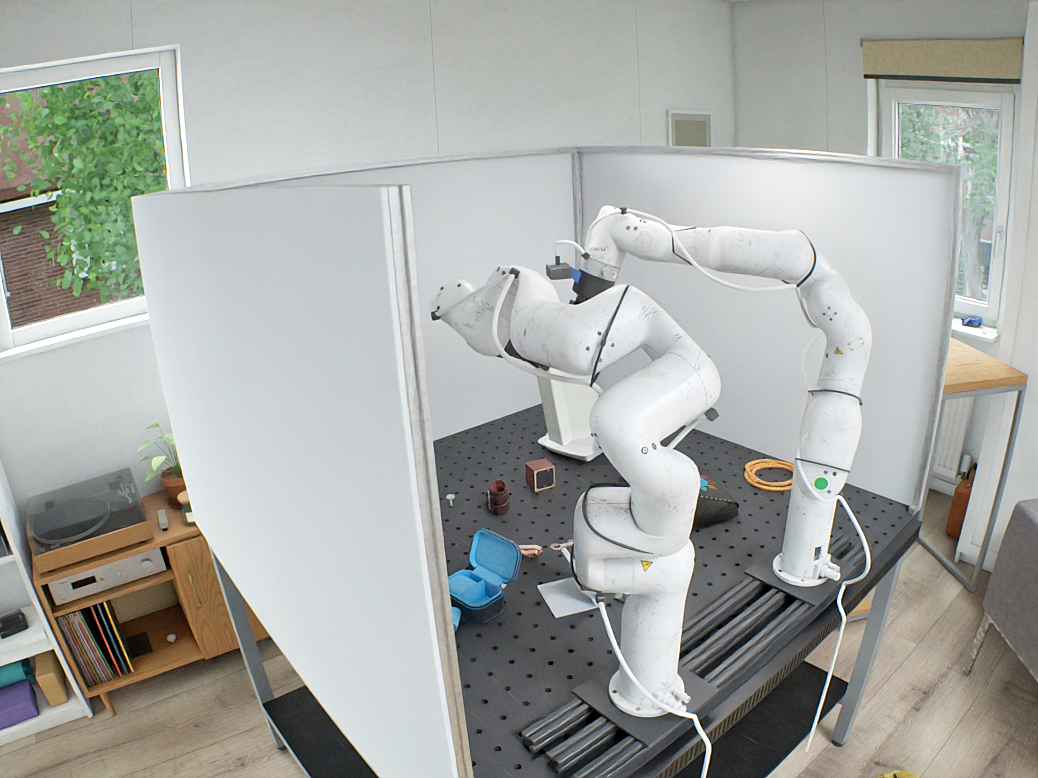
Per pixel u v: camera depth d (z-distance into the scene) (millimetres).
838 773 1806
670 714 1043
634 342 850
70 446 2185
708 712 1085
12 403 2016
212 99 2177
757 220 1795
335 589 849
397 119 2626
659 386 786
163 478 2238
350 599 811
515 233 2194
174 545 2099
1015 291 2242
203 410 1238
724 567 1475
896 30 2831
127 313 2287
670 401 784
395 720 821
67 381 2129
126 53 1978
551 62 2973
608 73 3181
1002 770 1670
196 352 1163
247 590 1388
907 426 1590
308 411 744
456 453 2106
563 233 2319
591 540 896
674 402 785
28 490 2113
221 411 1107
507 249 2191
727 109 3759
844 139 3290
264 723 2167
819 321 1151
